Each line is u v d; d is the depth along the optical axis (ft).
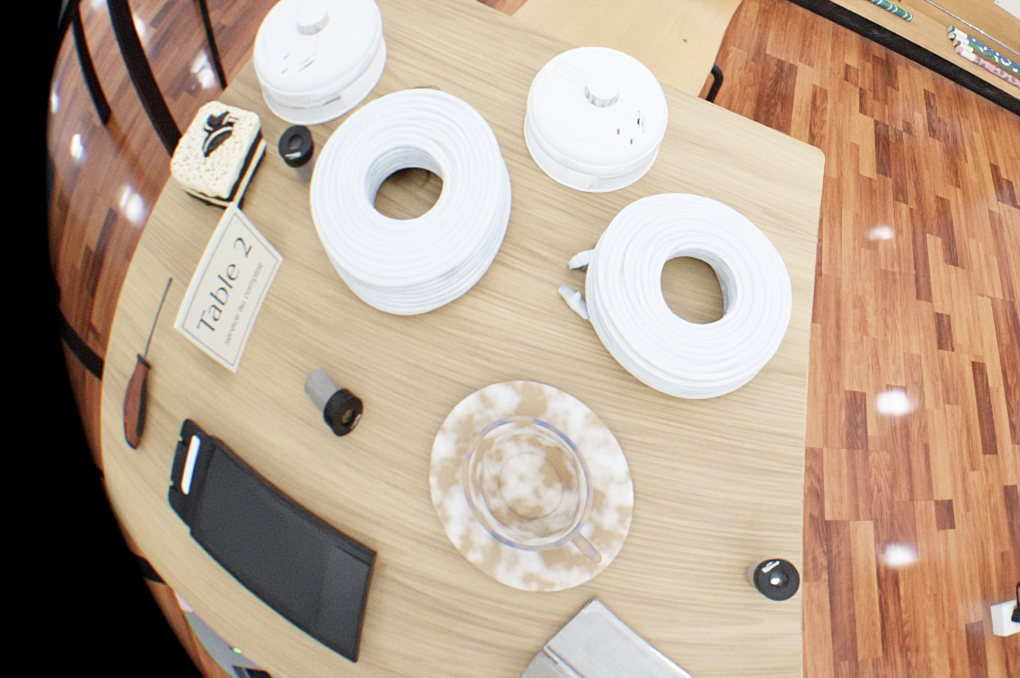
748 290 1.337
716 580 0.988
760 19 6.100
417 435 0.732
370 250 0.729
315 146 0.803
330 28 0.811
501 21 1.406
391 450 0.668
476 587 0.632
